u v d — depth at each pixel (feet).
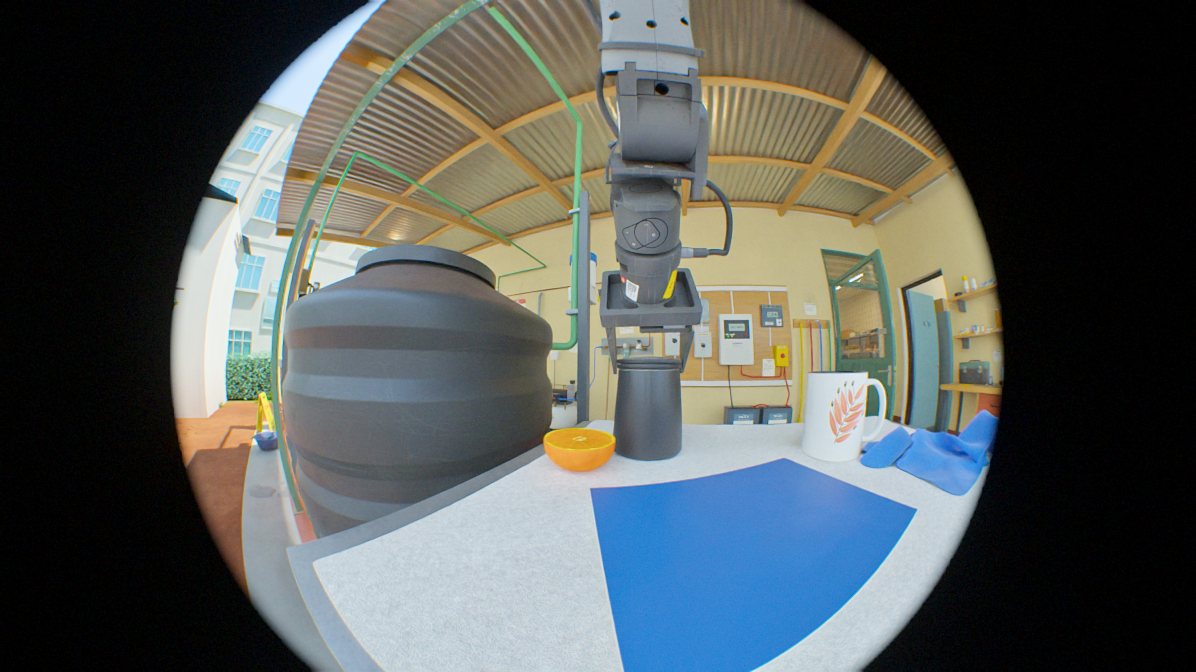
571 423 8.316
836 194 4.457
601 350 9.312
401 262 1.288
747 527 0.341
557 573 0.299
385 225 7.042
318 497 0.635
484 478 0.661
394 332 0.858
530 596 0.241
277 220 2.776
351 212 5.152
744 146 4.143
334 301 0.704
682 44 0.167
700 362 7.971
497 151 4.824
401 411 0.857
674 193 0.520
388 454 0.803
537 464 0.785
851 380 0.502
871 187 2.933
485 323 1.158
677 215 0.525
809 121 2.210
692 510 0.444
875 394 3.663
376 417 0.791
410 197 5.819
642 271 0.638
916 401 3.456
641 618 0.187
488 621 0.179
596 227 9.595
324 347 0.720
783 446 0.777
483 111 3.244
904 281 3.615
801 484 0.434
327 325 0.693
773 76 1.524
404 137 3.178
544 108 3.439
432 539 0.328
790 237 6.683
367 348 0.813
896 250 3.665
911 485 0.178
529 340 1.469
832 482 0.383
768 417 6.170
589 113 3.757
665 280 0.672
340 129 1.788
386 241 8.364
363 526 0.293
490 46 1.546
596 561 0.332
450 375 1.054
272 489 1.987
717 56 1.604
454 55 1.515
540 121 3.951
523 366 1.480
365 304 0.774
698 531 0.366
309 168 2.144
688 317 0.715
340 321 0.720
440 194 6.262
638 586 0.249
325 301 0.689
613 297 0.854
